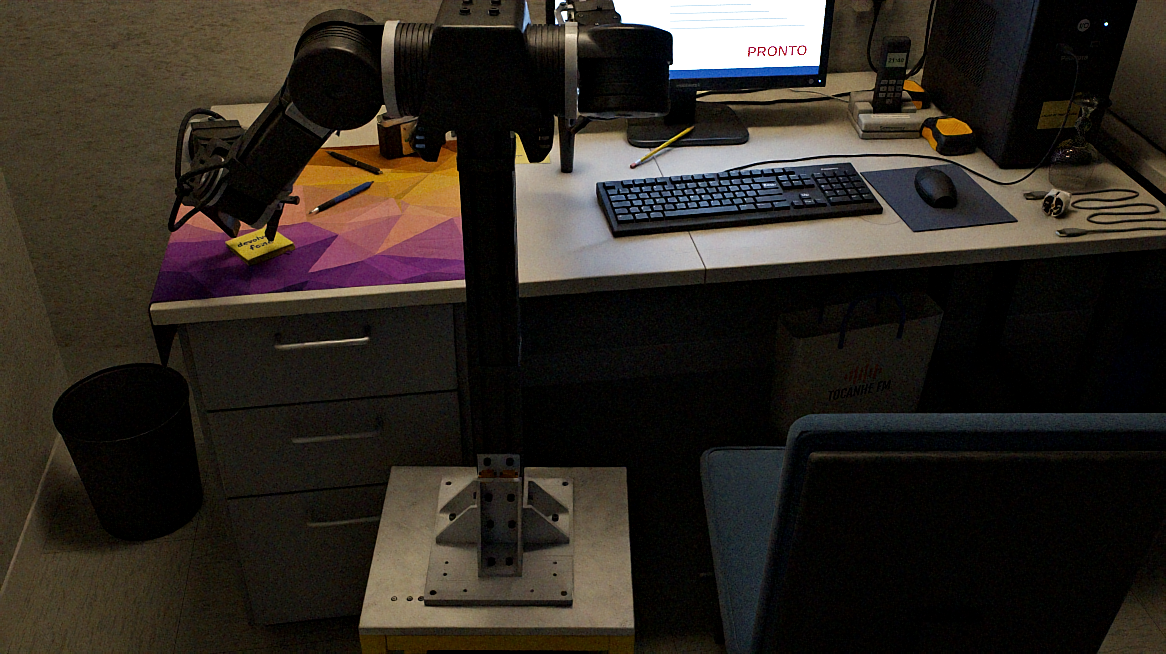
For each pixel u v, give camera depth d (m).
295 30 2.107
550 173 1.914
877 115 2.037
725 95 2.201
